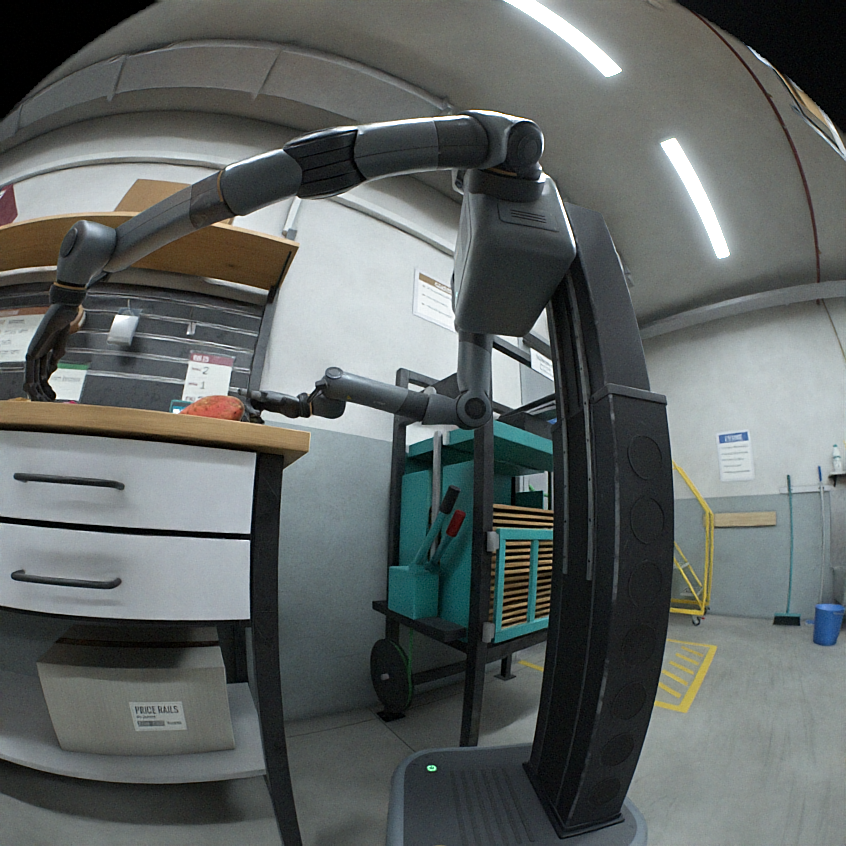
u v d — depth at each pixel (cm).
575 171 127.3
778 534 183.4
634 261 194.4
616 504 38.9
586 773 36.0
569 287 47.1
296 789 70.2
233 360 96.5
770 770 42.3
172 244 69.6
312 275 116.6
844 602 99.3
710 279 179.1
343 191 28.4
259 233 75.9
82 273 22.6
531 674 158.4
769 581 186.5
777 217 76.1
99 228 20.5
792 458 172.0
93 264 23.4
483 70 66.2
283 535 110.3
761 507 199.2
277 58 42.7
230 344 95.7
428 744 99.4
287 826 43.6
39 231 32.6
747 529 210.1
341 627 120.8
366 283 131.2
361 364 129.4
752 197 76.9
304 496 115.2
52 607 26.3
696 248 153.8
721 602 224.4
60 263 19.1
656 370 288.0
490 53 53.1
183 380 87.2
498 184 35.3
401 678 100.1
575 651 46.1
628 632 37.5
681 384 265.4
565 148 111.4
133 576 34.0
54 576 27.0
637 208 141.1
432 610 95.3
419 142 25.2
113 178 56.2
